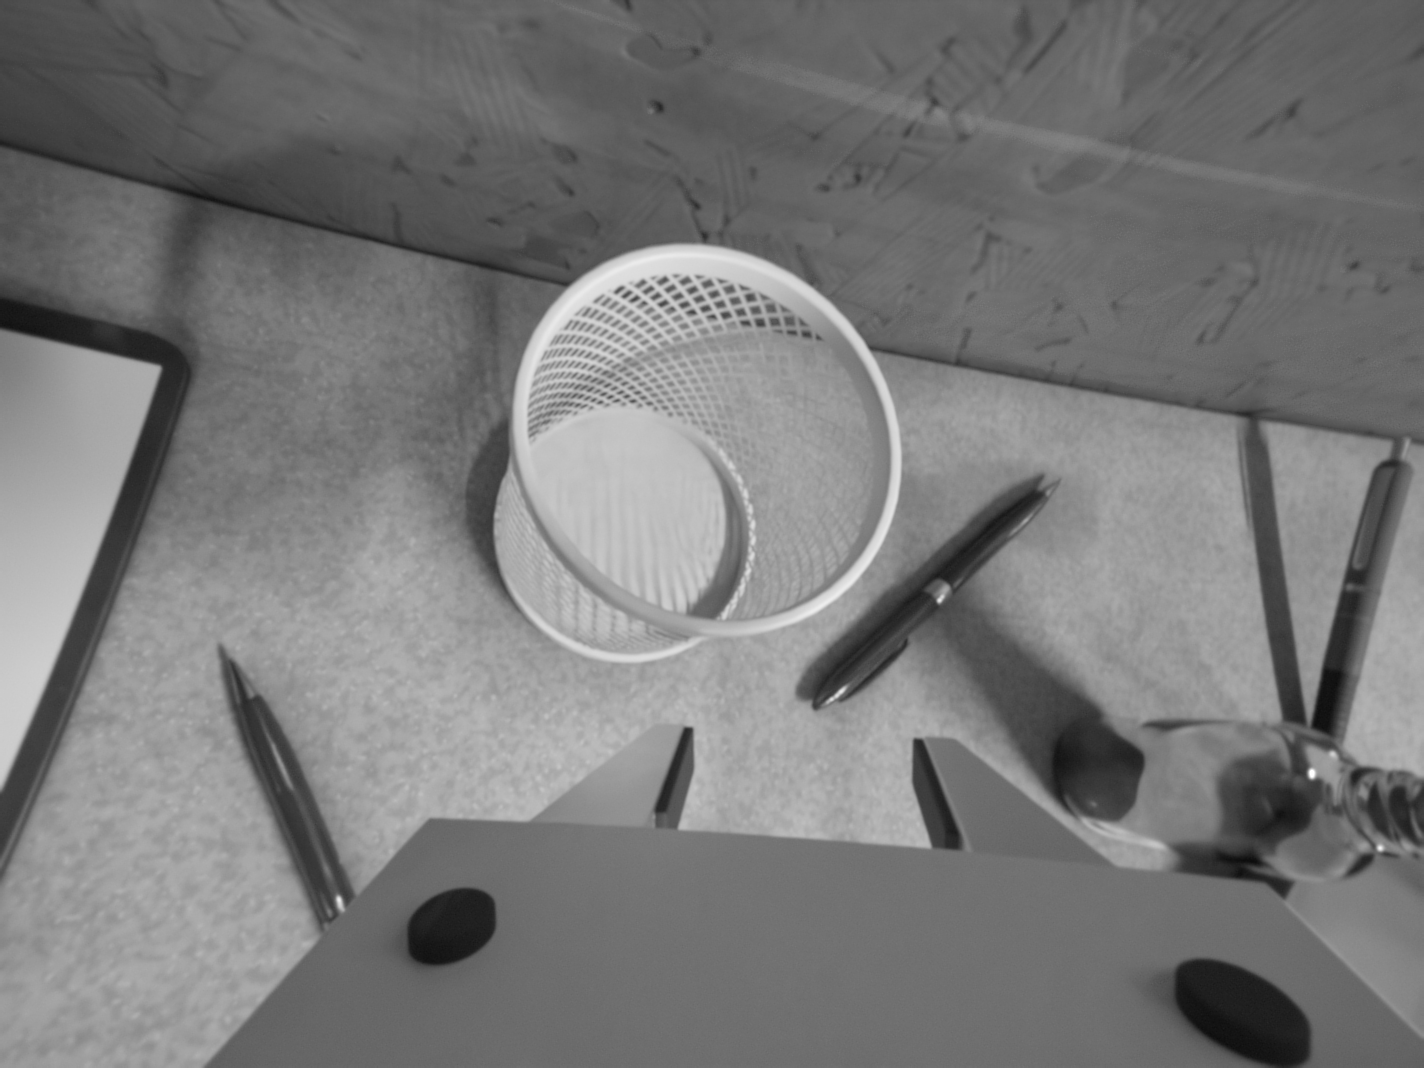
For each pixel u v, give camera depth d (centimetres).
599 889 6.1
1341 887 26.9
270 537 21.4
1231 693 29.8
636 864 6.4
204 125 20.4
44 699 19.1
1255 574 31.5
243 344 22.3
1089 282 24.5
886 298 25.7
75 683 19.3
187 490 21.1
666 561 24.2
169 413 21.1
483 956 5.4
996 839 11.0
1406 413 33.1
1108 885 6.2
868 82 17.5
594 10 16.2
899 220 21.9
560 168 20.6
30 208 21.6
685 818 23.0
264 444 21.8
